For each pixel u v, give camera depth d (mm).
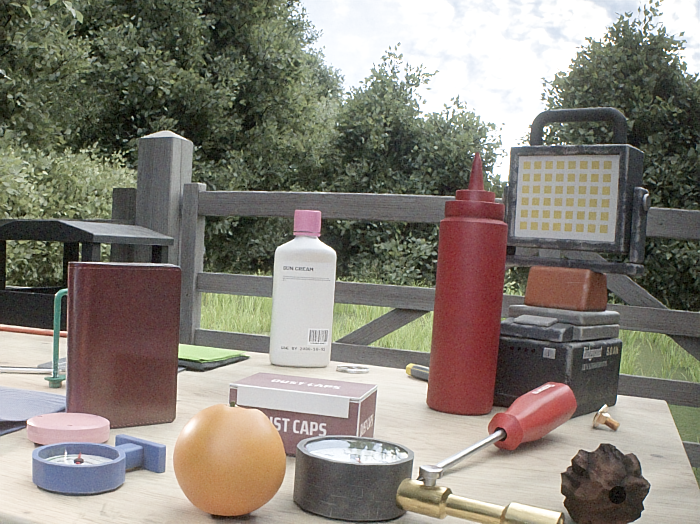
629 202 599
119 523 338
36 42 12073
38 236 2757
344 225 17887
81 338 490
